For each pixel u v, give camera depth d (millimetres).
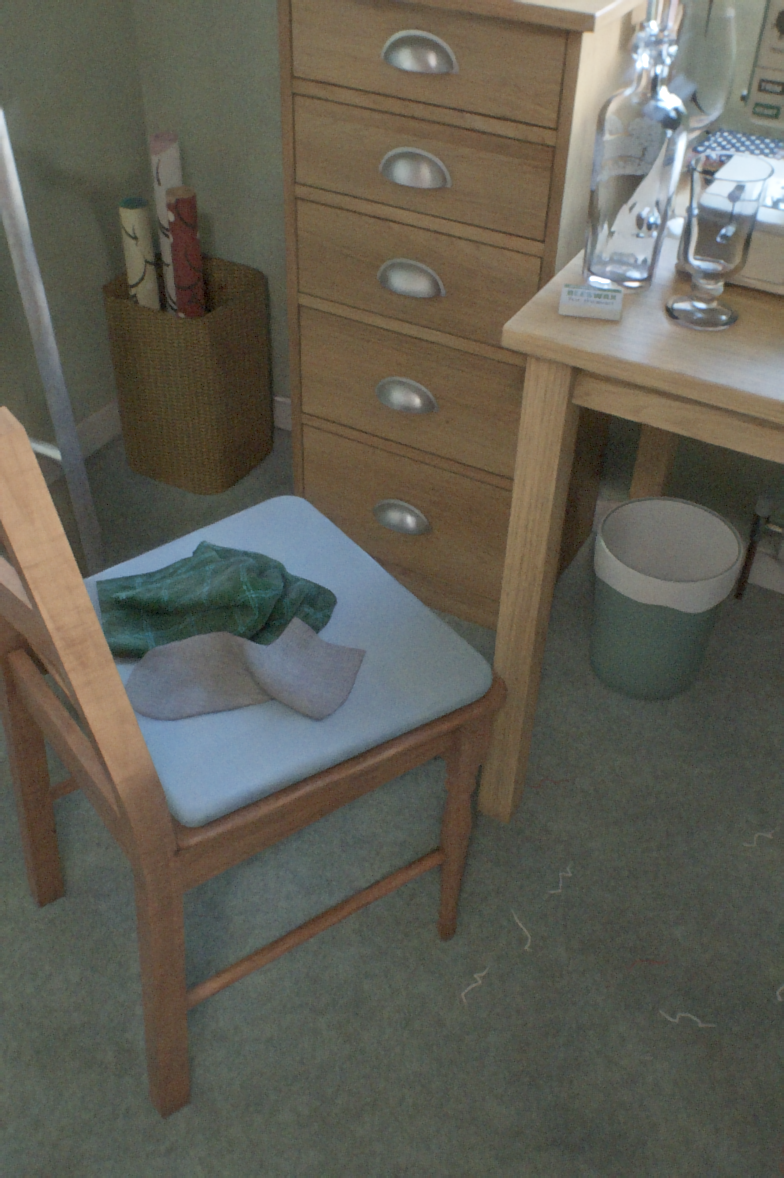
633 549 1817
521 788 1600
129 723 914
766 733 1745
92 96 1979
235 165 2074
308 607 1209
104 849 1555
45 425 2148
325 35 1435
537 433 1216
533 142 1387
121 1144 1259
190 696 1134
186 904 1492
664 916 1496
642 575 1628
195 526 2103
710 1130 1285
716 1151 1268
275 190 2061
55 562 787
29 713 1295
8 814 1596
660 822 1612
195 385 2024
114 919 1473
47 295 2041
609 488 2067
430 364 1634
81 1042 1346
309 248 1624
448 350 1606
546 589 1357
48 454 1370
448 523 1783
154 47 2019
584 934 1472
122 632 1198
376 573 1293
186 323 1949
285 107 1517
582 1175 1245
